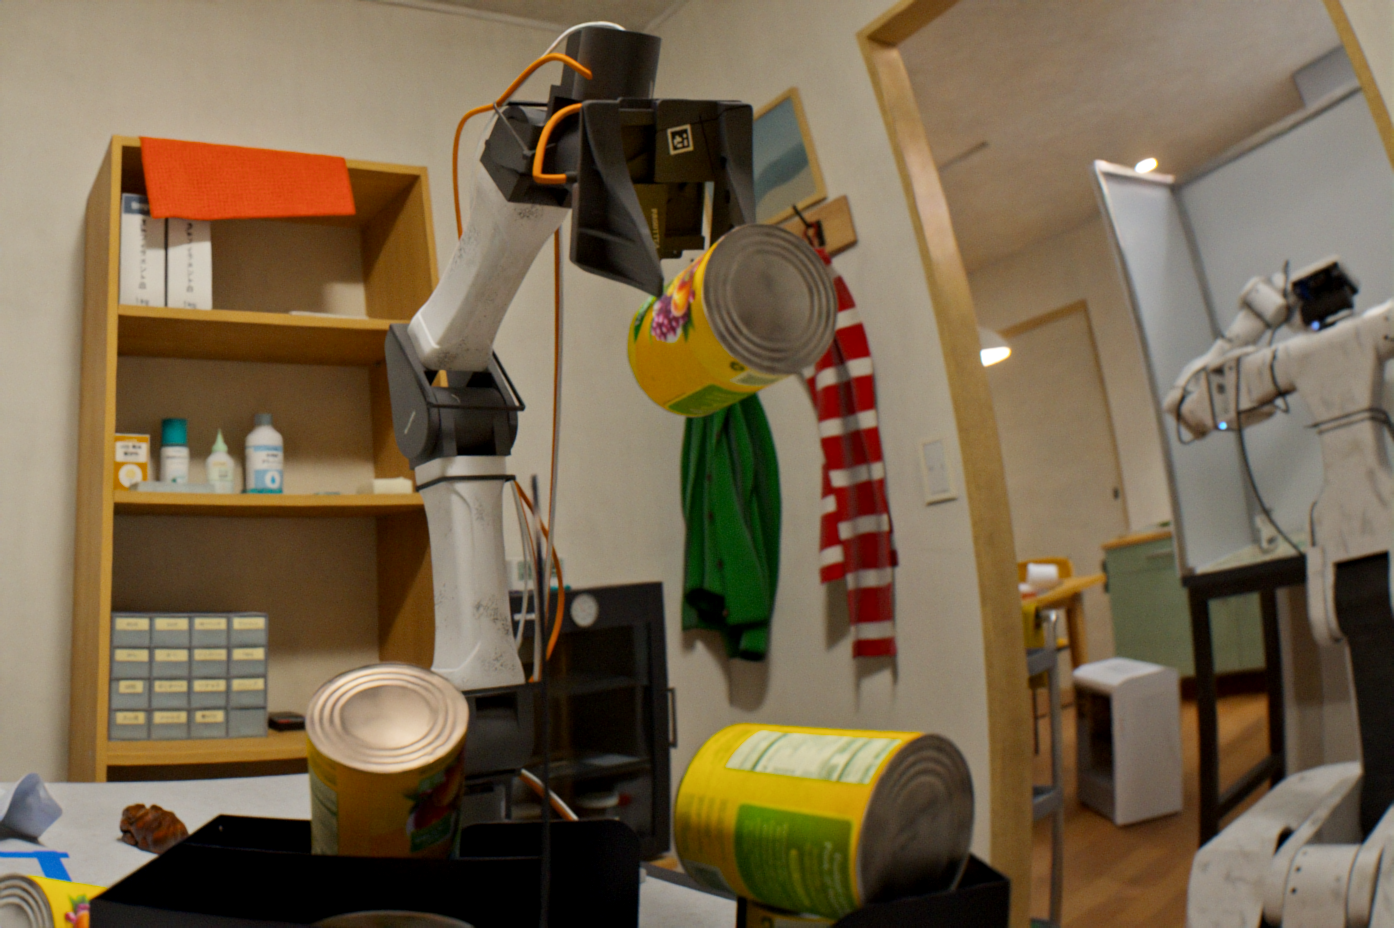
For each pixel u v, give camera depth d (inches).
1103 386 131.86
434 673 16.51
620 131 20.31
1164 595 97.07
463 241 30.31
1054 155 114.41
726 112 20.01
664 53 89.29
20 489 66.52
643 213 21.06
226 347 68.53
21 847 29.94
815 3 68.93
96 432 60.66
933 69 94.90
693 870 11.81
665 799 50.91
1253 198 60.69
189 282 64.30
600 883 14.73
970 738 43.95
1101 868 52.74
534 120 26.65
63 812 35.46
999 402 158.72
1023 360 153.25
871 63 62.41
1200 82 89.95
